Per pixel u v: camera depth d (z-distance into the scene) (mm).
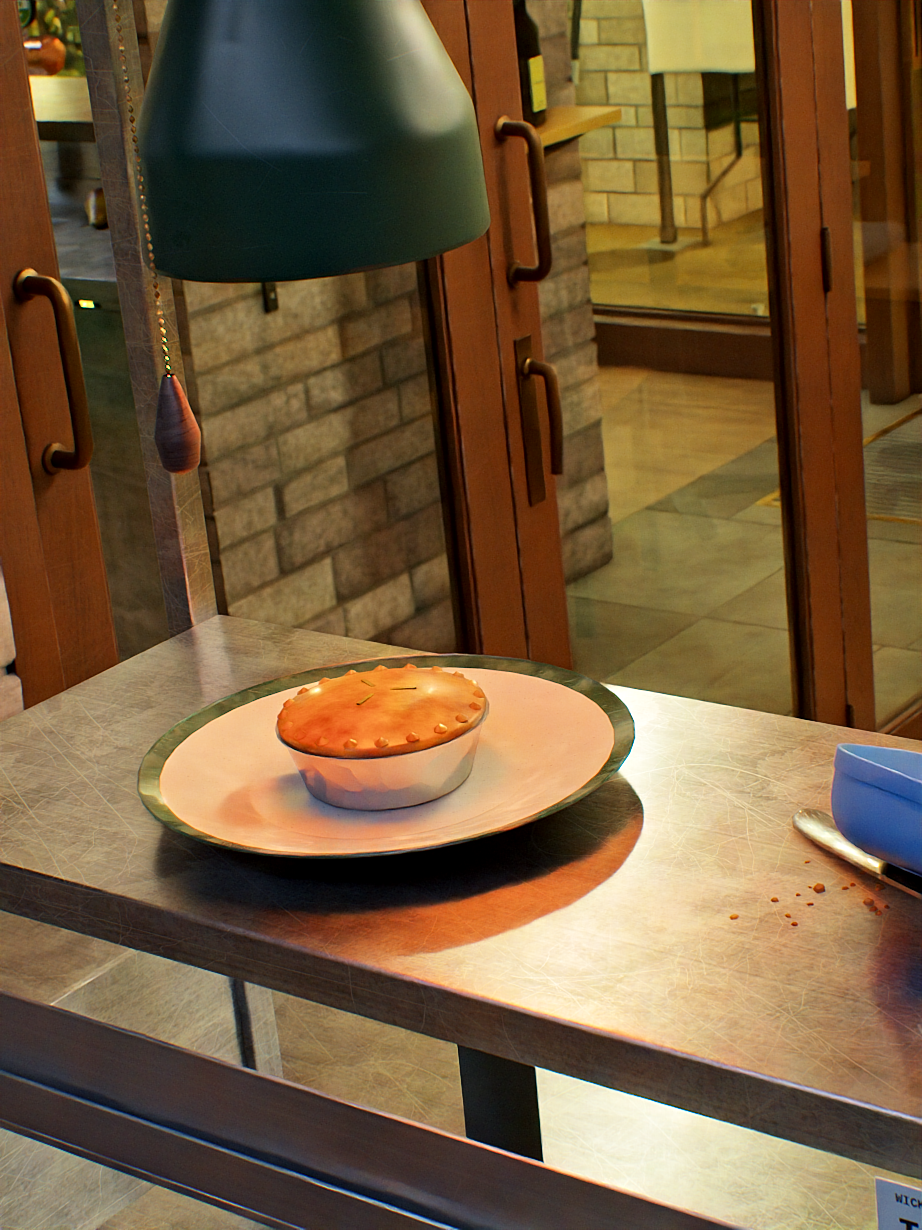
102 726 1520
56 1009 1314
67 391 2542
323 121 1199
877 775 1178
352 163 1203
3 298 2518
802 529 3852
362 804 1347
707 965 1169
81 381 2538
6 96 2486
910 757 1258
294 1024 1981
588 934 1210
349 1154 1210
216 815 1347
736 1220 1675
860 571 4005
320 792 1359
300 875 1301
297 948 1229
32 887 1341
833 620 3957
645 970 1171
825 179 3757
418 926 1235
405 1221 1189
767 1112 1080
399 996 1196
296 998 2021
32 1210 1637
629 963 1179
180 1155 1277
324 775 1345
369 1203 1200
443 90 1238
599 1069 1132
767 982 1149
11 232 2515
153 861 1335
